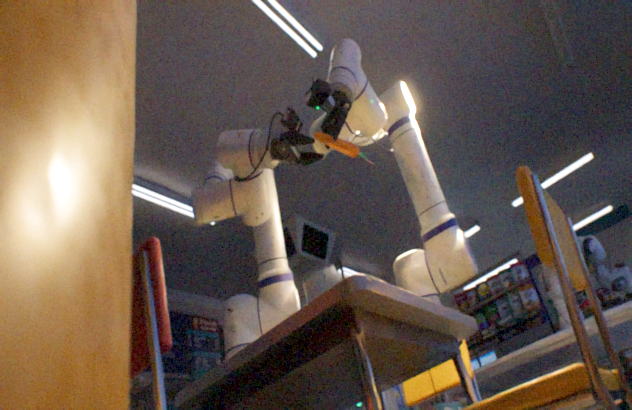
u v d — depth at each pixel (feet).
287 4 10.531
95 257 0.799
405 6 11.410
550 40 13.654
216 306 22.143
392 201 18.881
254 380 3.934
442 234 5.560
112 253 0.915
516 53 13.734
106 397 0.789
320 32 11.404
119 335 0.930
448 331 4.589
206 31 10.590
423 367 4.810
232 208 4.354
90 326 0.739
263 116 13.220
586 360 2.621
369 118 4.403
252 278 21.282
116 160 1.021
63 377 0.622
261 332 5.476
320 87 3.744
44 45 0.709
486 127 16.381
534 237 2.981
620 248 15.359
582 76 15.416
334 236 19.824
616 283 10.033
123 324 0.987
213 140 13.484
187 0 9.881
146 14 9.899
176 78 11.417
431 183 5.749
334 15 11.111
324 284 23.904
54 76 0.726
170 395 18.270
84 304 0.724
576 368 2.627
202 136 13.241
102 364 0.781
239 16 10.498
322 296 3.275
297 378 3.856
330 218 18.725
